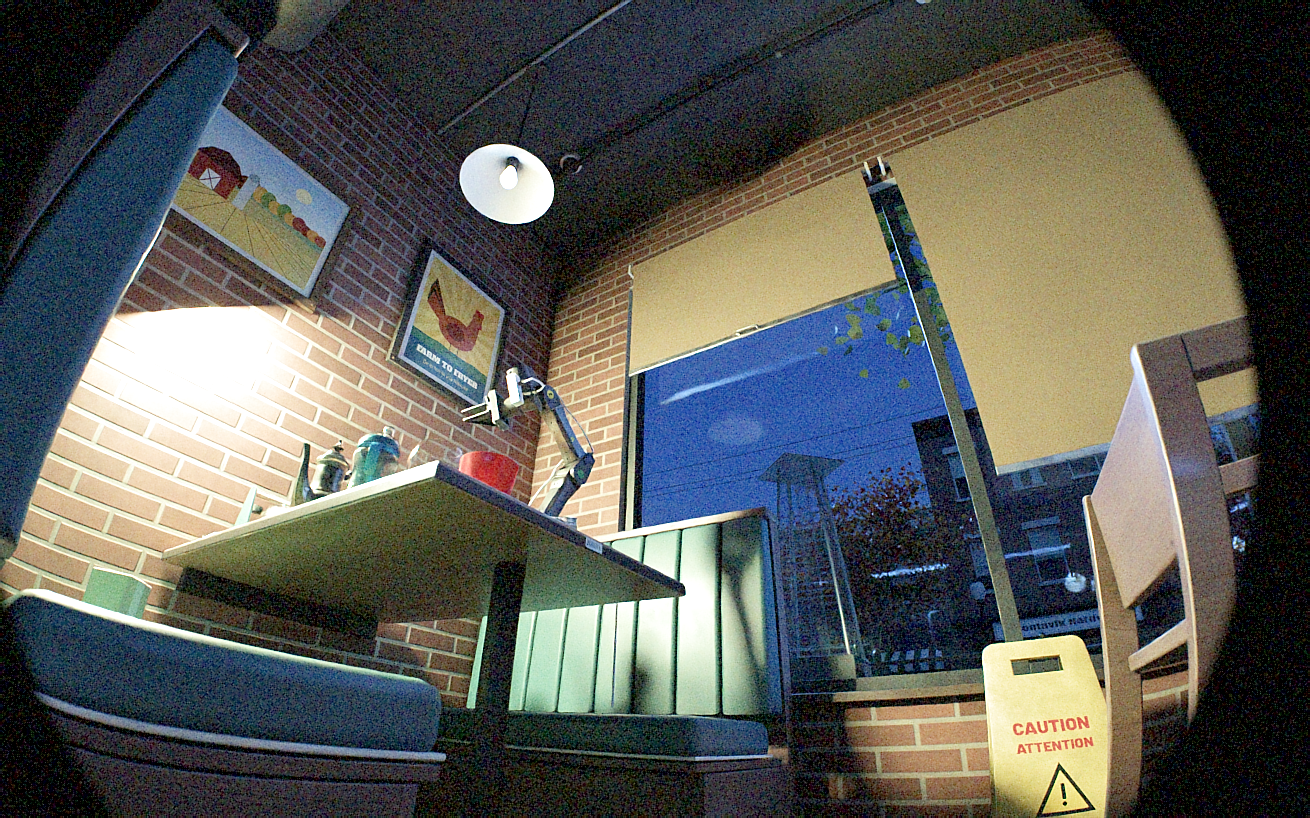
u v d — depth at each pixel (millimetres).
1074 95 1791
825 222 2215
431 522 883
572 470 1561
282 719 453
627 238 3056
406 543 989
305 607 1537
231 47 555
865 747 1398
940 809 1235
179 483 1364
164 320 1415
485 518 855
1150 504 482
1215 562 331
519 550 993
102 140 431
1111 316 1441
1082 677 989
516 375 1503
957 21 2025
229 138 1669
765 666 1454
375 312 2066
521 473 2546
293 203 1841
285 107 1896
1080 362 1446
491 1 2096
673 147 2671
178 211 1488
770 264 2282
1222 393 1182
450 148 2680
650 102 2473
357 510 852
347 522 906
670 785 1052
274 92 1864
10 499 321
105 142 424
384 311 2104
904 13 2032
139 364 1337
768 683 1430
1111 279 1479
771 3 2059
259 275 1670
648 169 2787
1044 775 912
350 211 2039
